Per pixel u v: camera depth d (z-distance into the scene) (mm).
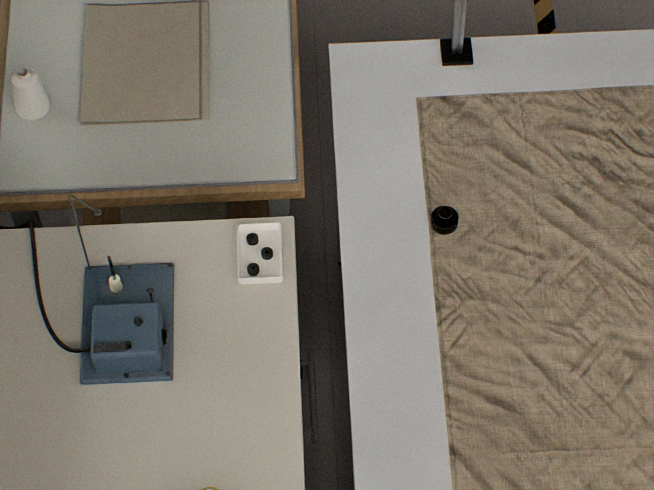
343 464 3465
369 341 2746
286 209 2991
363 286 2804
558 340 2741
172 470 2485
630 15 4127
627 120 2989
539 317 2766
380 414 2671
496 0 4159
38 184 2882
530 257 2831
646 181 2915
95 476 2481
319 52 4073
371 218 2880
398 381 2704
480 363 2719
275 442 2509
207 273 2675
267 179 2887
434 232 2861
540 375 2706
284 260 2687
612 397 2682
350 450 3482
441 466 2620
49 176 2891
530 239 2851
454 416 2667
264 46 3046
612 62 3064
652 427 2651
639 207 2885
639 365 2714
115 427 2526
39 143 2930
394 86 3039
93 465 2491
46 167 2901
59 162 2907
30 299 2652
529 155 2949
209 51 3041
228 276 2672
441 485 2602
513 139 2968
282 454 2498
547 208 2885
